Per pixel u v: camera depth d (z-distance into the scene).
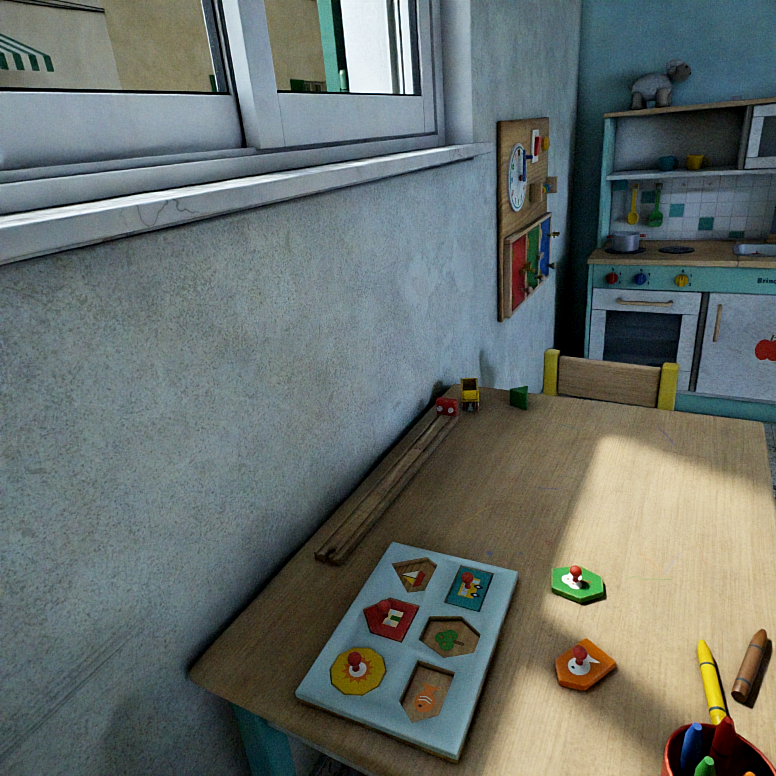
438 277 1.140
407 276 1.014
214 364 0.619
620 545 0.732
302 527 0.810
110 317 0.500
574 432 1.004
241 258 0.636
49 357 0.456
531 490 0.858
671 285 1.876
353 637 0.619
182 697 0.636
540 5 1.540
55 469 0.472
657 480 0.853
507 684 0.565
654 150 2.027
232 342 0.640
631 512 0.791
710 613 0.622
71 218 0.423
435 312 1.147
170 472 0.582
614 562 0.706
